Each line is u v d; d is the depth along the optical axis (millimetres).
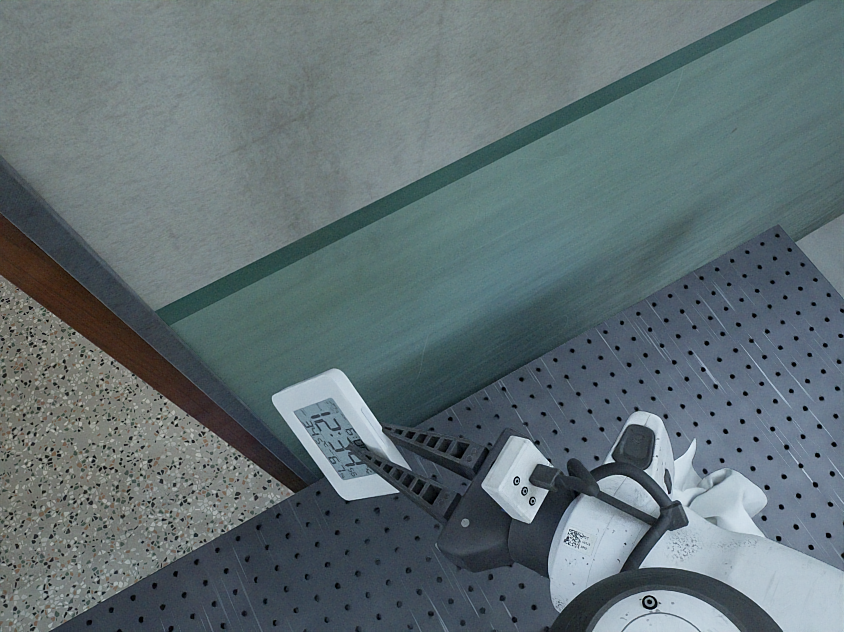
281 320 640
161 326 529
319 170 480
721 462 829
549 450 827
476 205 653
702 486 772
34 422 1663
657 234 1065
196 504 1586
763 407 843
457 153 557
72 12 296
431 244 673
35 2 284
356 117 453
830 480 809
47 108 328
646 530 380
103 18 305
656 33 564
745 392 854
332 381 527
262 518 801
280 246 534
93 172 375
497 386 857
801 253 922
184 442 1641
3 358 1726
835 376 857
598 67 560
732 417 839
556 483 382
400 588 770
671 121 730
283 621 759
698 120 767
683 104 709
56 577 1530
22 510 1585
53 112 331
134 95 347
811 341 875
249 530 796
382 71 429
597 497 395
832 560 776
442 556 783
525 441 396
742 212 1237
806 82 847
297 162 460
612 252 1019
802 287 903
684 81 666
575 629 274
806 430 832
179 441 1642
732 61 685
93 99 337
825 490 805
